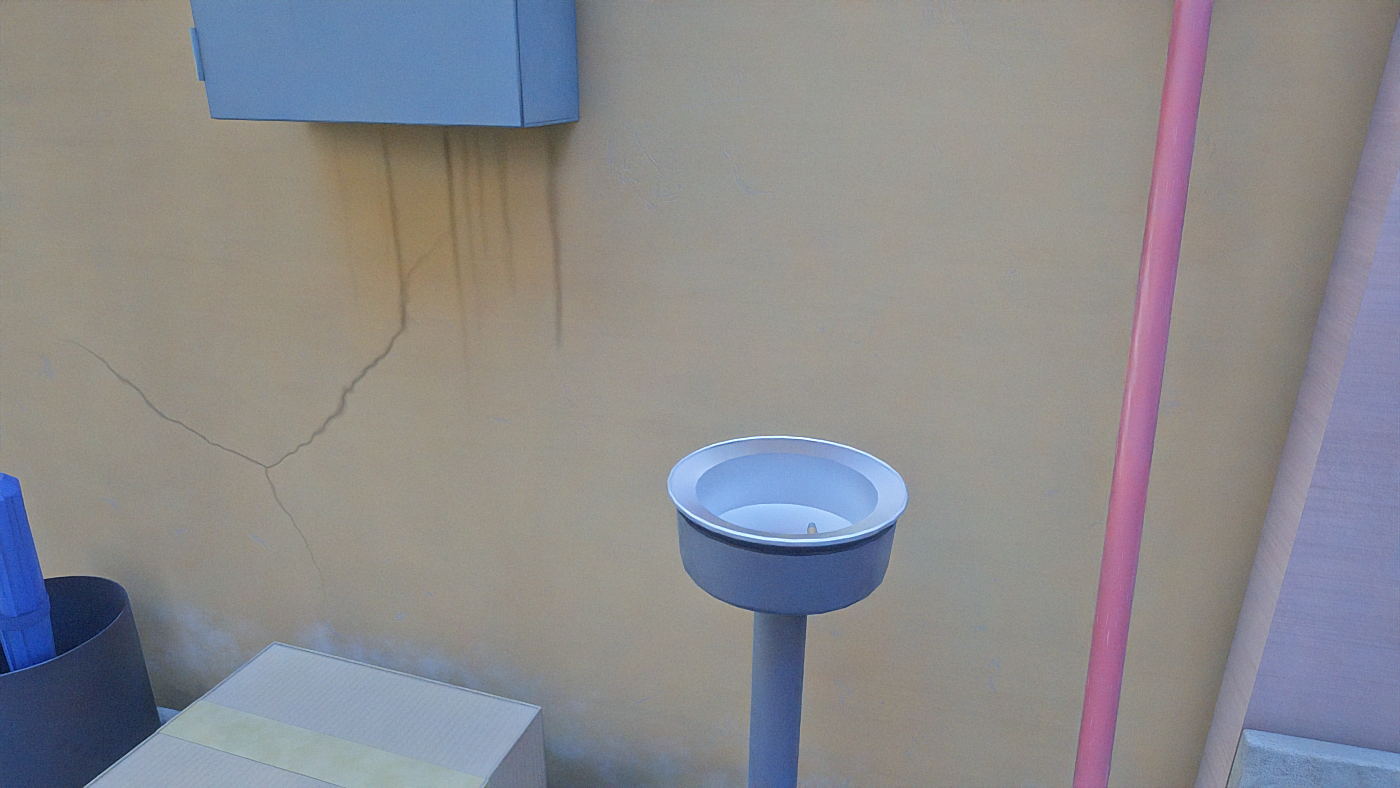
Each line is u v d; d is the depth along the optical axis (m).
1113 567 0.631
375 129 0.822
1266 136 0.648
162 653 1.147
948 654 0.861
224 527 1.043
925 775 0.916
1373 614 0.688
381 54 0.673
